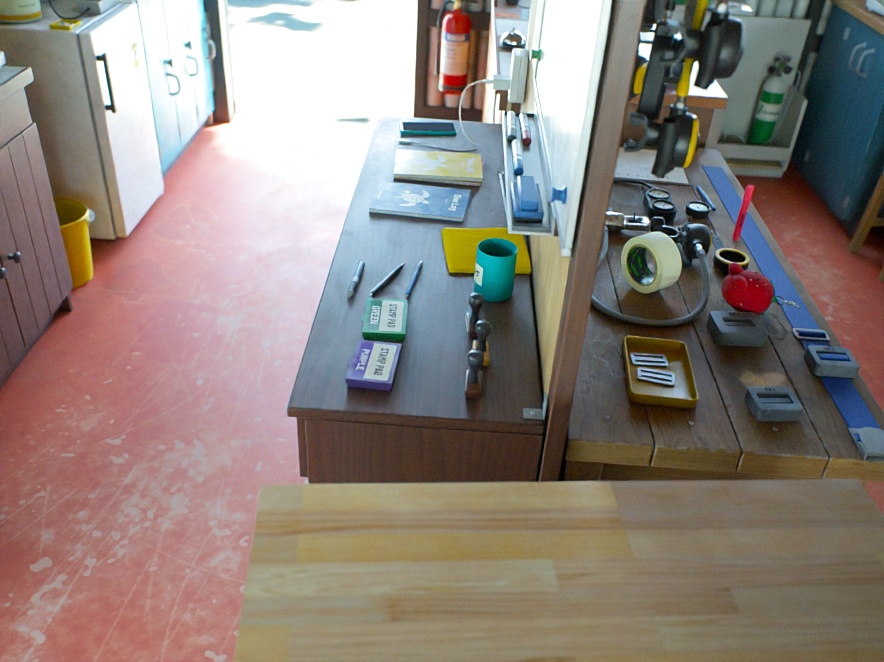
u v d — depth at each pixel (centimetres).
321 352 136.0
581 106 103.5
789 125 419.3
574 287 109.5
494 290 150.3
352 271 158.4
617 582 90.2
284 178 395.4
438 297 152.3
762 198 405.9
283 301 305.1
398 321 141.9
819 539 97.1
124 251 329.4
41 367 264.9
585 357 144.1
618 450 126.6
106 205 323.0
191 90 404.3
